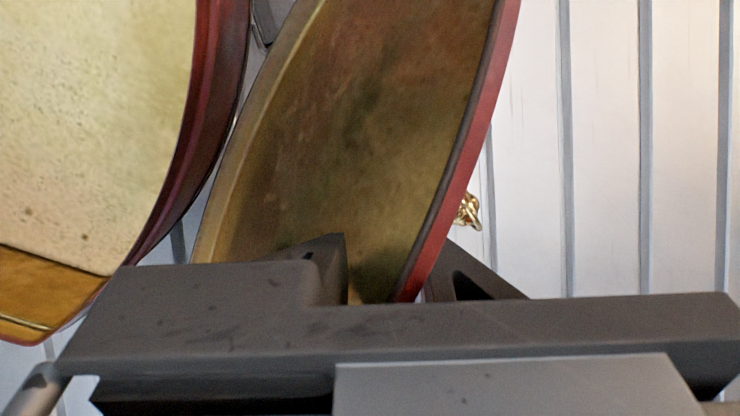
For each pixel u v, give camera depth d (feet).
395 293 0.272
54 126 0.596
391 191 0.347
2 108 0.583
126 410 0.183
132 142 0.611
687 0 0.884
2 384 1.009
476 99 0.252
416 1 0.372
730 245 0.948
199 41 0.404
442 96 0.321
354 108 0.419
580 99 0.912
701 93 0.907
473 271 0.295
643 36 0.916
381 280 0.334
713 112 0.912
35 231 0.659
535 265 0.959
